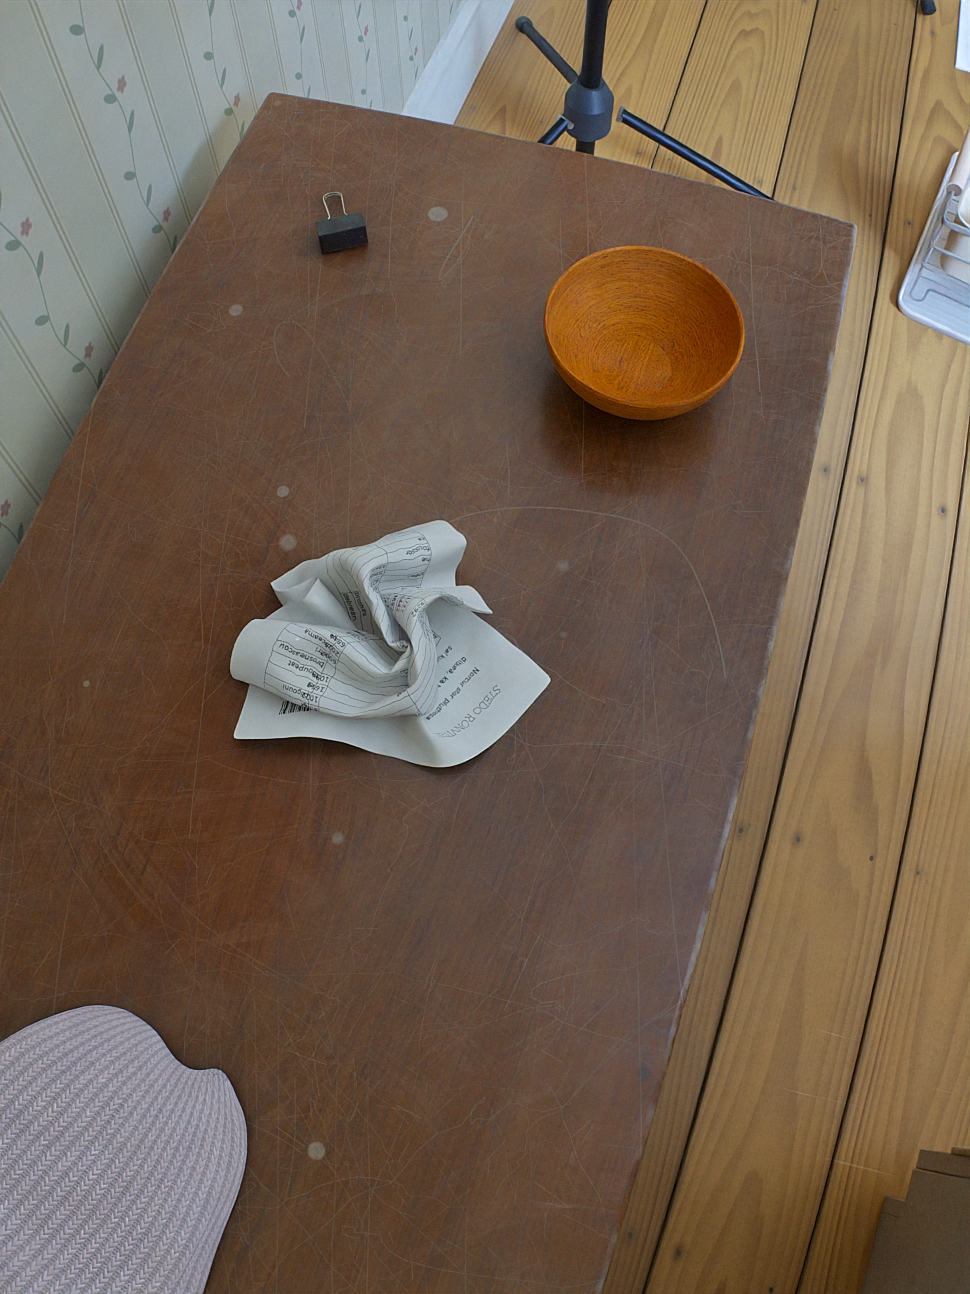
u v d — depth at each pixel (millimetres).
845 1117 994
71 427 773
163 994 560
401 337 707
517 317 713
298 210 748
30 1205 498
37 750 608
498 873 584
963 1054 1012
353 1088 544
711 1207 965
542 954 569
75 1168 504
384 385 694
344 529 657
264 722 604
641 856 587
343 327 710
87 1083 520
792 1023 1027
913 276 1346
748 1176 975
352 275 726
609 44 1503
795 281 725
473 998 561
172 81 747
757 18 1532
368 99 1144
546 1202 524
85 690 621
